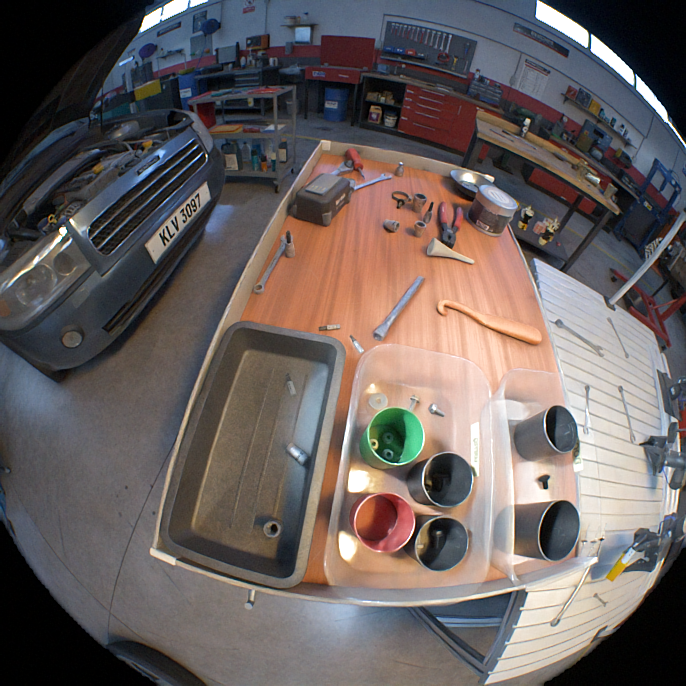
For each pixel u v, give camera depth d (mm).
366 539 240
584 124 2269
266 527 223
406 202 583
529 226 2108
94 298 737
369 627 747
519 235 1975
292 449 276
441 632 508
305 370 339
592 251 2505
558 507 212
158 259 976
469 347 387
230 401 307
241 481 260
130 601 601
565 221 2094
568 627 259
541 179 2986
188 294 1506
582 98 1915
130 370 1209
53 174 773
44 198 689
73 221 580
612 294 2104
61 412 997
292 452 274
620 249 2851
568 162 1677
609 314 819
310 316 386
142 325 1359
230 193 2134
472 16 1690
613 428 559
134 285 905
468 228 560
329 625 742
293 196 520
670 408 571
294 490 264
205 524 230
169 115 1239
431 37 2243
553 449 248
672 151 1306
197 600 713
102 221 702
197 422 248
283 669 580
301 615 757
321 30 2514
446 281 455
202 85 3341
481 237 548
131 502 880
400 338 382
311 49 2850
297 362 343
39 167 707
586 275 2168
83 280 682
